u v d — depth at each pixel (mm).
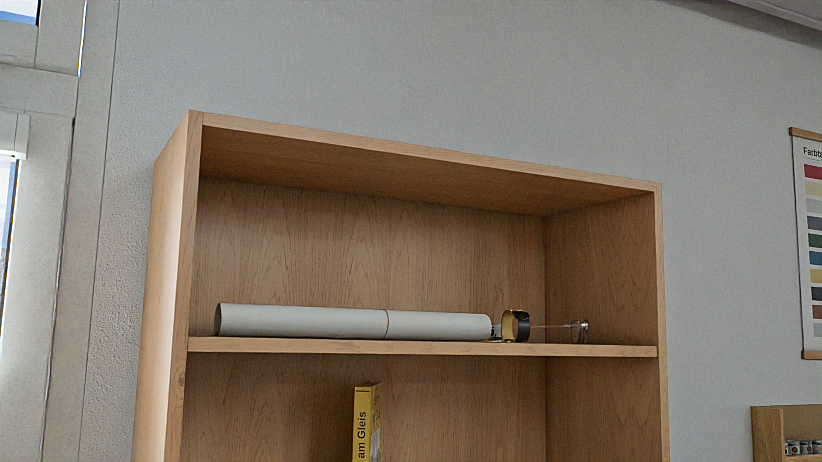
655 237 1232
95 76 1177
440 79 1473
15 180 1109
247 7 1305
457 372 1377
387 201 1356
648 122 1723
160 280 992
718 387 1717
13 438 1045
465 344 1042
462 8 1520
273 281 1238
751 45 1932
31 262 1083
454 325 1103
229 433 1174
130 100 1193
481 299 1422
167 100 1220
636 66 1729
